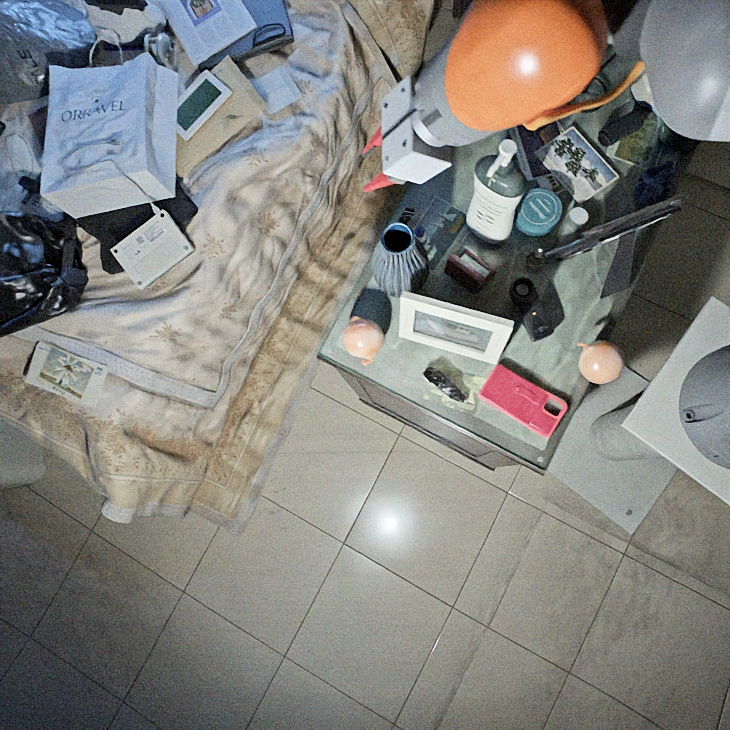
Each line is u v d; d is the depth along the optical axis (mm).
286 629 1685
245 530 1758
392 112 638
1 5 1495
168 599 1738
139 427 1407
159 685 1686
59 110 1410
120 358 1343
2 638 1764
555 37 424
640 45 479
